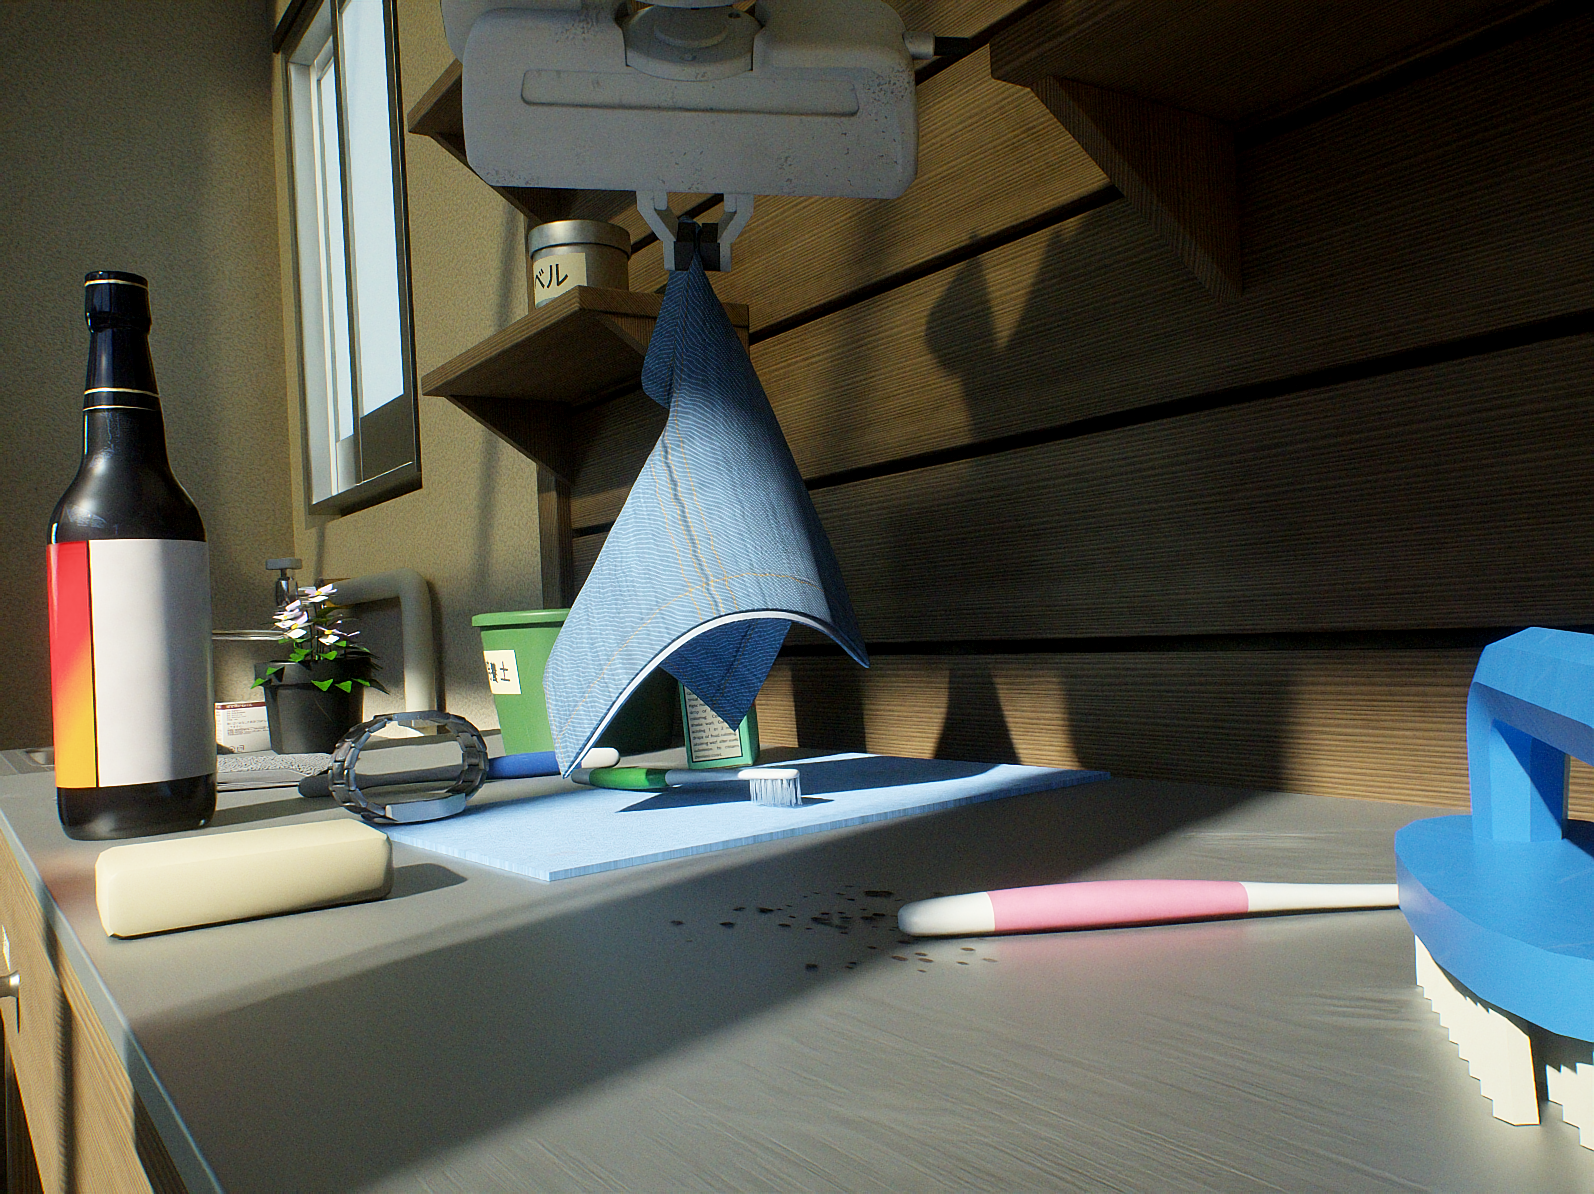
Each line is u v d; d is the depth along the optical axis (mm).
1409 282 545
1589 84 487
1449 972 252
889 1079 246
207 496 2275
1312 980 296
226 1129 240
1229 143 611
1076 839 489
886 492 842
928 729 814
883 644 912
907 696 831
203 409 2278
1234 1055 250
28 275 2143
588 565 1226
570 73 548
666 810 600
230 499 2295
